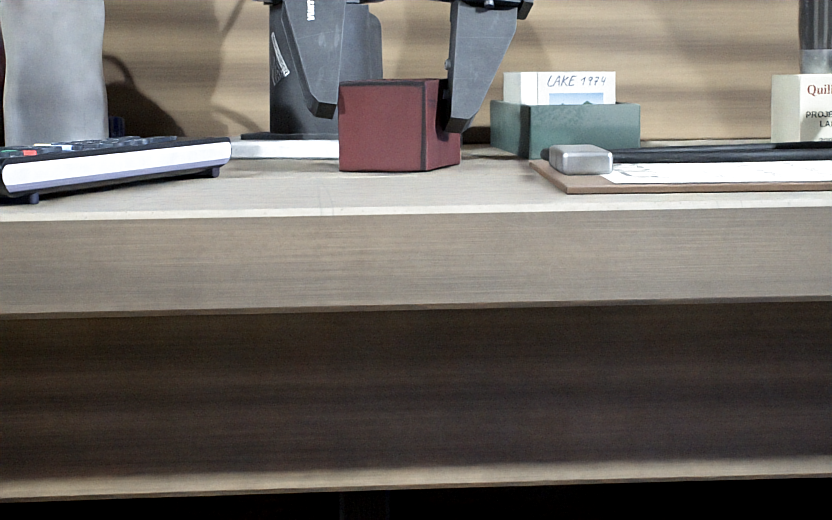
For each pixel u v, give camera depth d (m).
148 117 1.318
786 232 0.754
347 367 0.794
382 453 0.799
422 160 0.975
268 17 1.318
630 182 0.809
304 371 0.793
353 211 0.739
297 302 0.739
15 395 0.783
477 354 0.799
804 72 1.190
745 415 0.811
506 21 1.008
